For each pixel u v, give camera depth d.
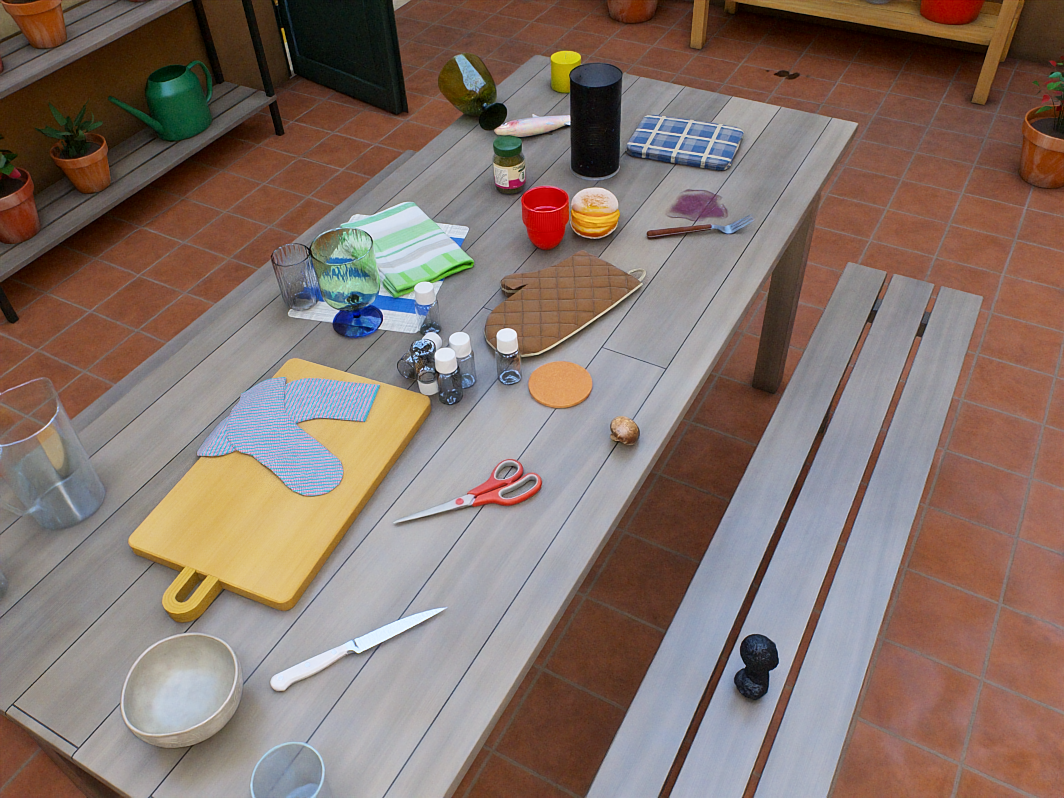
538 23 4.195
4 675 1.132
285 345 1.546
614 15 4.168
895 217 3.030
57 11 2.677
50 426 2.492
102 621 1.181
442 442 1.378
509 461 1.333
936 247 2.907
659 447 1.360
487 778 1.776
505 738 1.831
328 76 3.768
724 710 1.382
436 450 1.367
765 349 2.391
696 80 3.752
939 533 2.139
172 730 1.055
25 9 2.609
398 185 1.883
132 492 1.331
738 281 1.622
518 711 1.870
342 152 3.452
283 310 1.612
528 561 1.222
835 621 1.480
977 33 3.461
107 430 1.421
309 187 3.289
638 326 1.547
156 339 2.731
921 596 2.023
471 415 1.415
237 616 1.179
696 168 1.887
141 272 2.968
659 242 1.712
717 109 2.056
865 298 2.044
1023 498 2.202
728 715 1.376
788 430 1.775
